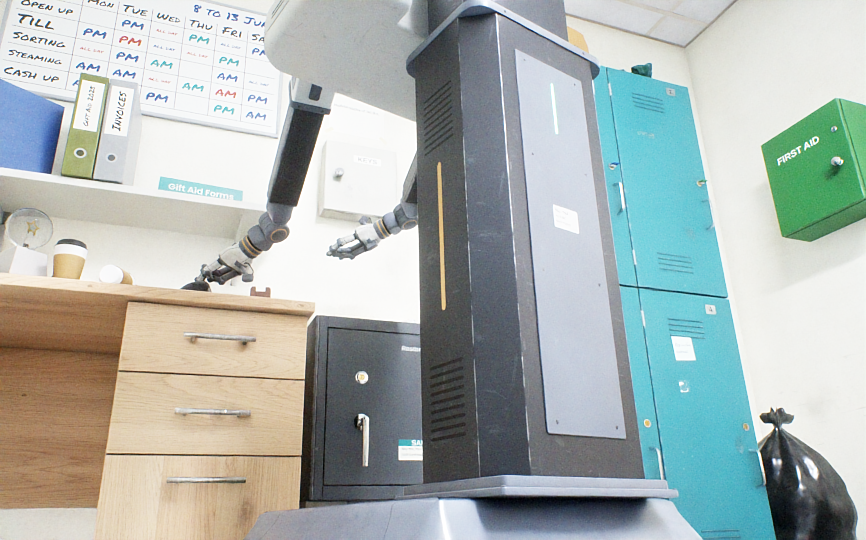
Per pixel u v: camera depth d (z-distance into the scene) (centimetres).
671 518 87.1
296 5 106.7
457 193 87.3
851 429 232.8
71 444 174.5
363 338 176.8
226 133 228.1
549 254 85.2
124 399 136.3
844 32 252.4
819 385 246.1
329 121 244.6
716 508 193.6
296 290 217.7
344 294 223.3
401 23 111.4
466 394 77.8
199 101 227.2
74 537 172.7
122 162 185.6
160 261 205.1
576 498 80.3
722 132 305.6
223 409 138.6
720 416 205.9
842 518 208.5
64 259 143.4
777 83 279.3
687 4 308.0
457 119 90.7
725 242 296.6
